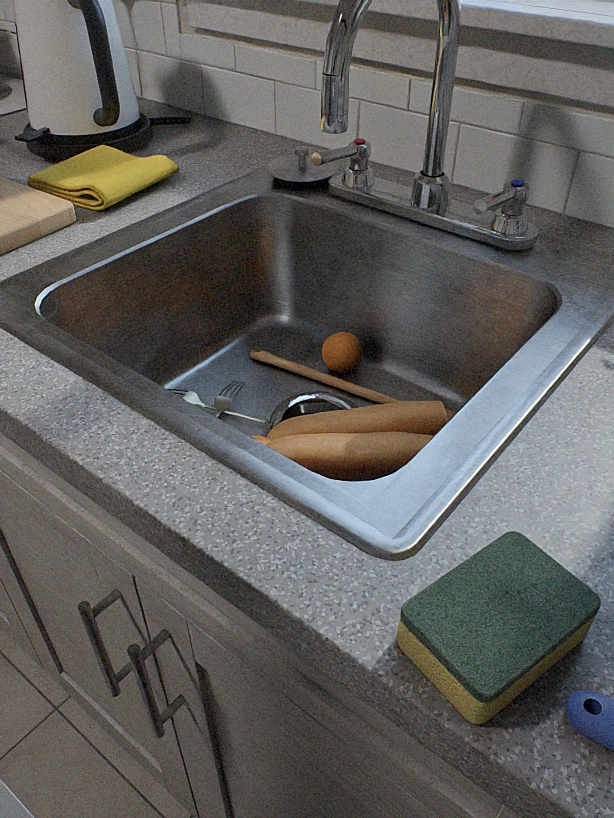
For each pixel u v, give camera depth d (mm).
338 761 546
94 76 901
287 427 731
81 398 545
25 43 882
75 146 930
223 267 863
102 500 495
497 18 716
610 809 315
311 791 651
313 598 402
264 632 527
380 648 378
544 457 495
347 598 402
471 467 481
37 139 963
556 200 810
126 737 1068
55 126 927
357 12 545
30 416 528
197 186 878
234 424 796
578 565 421
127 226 778
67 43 870
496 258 724
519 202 717
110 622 800
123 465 487
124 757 1211
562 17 679
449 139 857
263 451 495
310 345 919
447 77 699
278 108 1003
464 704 340
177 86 1109
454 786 457
